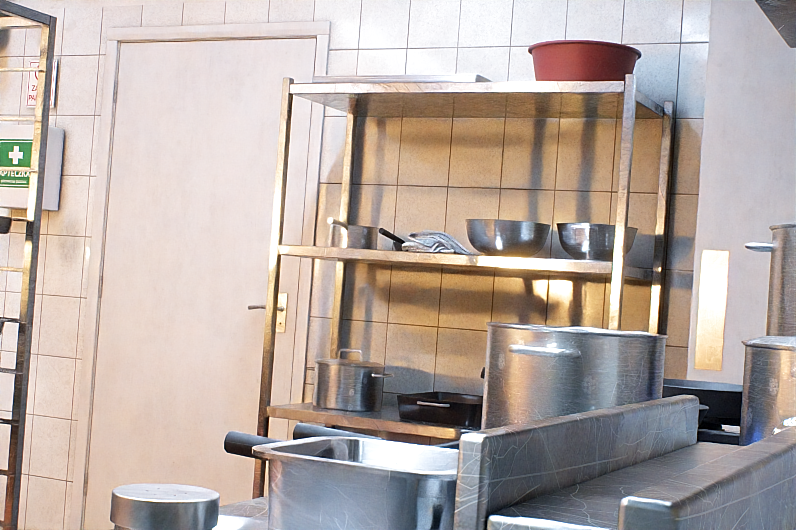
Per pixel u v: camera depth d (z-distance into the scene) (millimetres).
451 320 4533
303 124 4834
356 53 4750
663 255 4182
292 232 4830
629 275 3933
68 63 5329
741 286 3711
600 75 3941
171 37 5098
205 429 4952
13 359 5375
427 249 4014
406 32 4666
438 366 4545
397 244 4248
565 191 4377
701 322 3759
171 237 5065
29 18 2935
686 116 4212
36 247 2998
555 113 4276
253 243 4901
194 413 4977
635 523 241
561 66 3958
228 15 5001
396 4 4689
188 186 5043
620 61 3960
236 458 4886
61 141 5291
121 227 5172
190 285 5015
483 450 287
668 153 4179
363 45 4739
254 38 4944
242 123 4950
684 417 462
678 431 455
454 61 4578
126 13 5213
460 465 290
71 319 5254
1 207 5347
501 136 4487
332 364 4284
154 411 5058
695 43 4211
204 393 4962
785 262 1872
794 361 1475
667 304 4207
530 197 4430
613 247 3940
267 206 4883
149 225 5113
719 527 274
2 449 5376
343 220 4679
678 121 4222
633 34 4302
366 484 935
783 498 355
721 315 3732
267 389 4238
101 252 5198
